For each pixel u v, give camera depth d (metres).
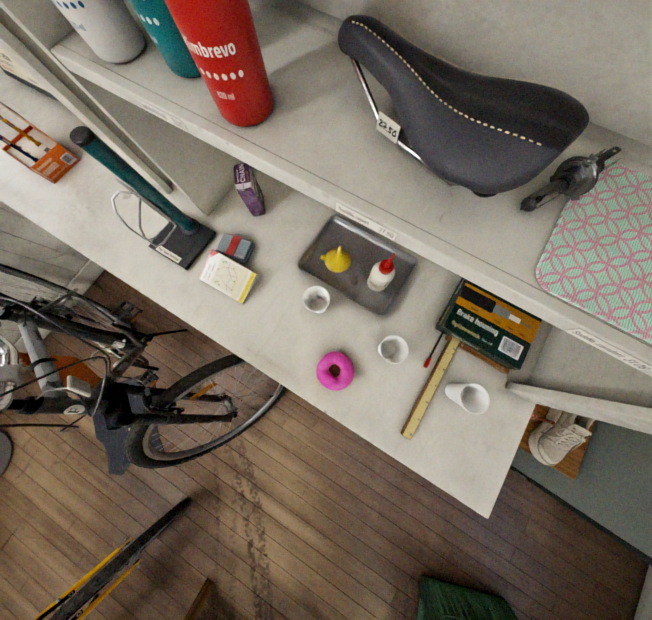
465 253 0.229
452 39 0.262
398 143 0.253
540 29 0.225
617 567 1.138
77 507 1.223
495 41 0.247
